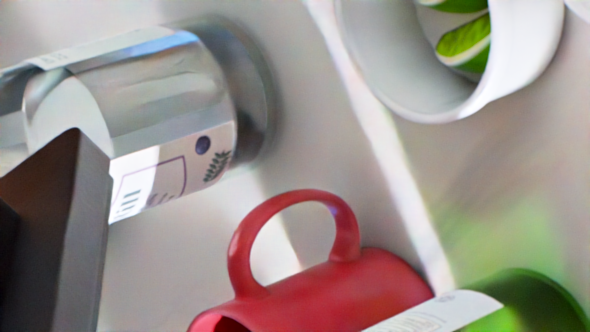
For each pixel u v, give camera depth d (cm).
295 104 70.3
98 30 82.3
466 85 59.0
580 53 54.9
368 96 65.8
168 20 76.5
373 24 59.5
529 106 58.0
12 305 14.3
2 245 15.1
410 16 60.4
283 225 74.3
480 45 55.6
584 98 55.5
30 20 88.1
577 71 55.3
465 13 57.5
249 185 75.5
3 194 16.4
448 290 65.7
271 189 74.1
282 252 75.1
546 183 58.6
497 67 52.9
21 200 15.9
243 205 76.6
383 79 59.0
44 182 15.8
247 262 63.9
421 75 59.4
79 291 14.1
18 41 90.1
